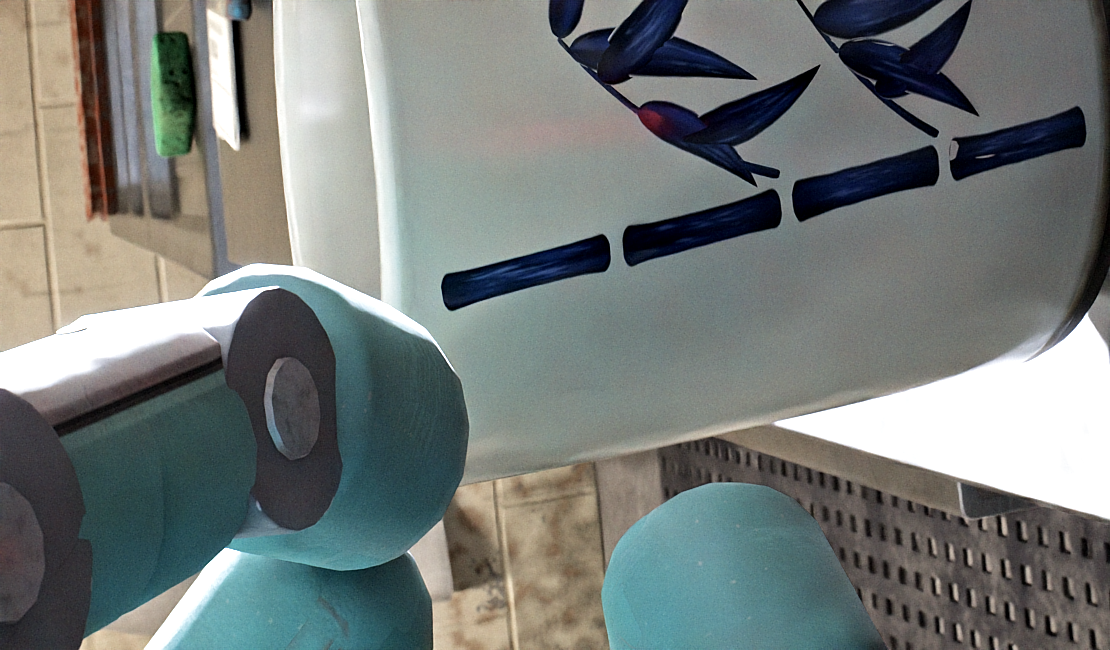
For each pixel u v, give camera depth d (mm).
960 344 222
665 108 193
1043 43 212
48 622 103
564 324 194
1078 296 225
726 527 158
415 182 183
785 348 208
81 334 121
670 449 3374
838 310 208
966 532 2315
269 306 132
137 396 116
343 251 247
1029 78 211
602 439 209
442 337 188
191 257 1659
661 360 202
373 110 183
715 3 198
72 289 3511
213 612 158
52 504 105
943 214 209
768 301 203
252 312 130
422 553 3661
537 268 190
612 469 3753
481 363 192
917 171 206
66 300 3506
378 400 141
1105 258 223
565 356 196
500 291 189
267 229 1098
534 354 194
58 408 109
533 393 197
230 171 1272
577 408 202
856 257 206
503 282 189
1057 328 229
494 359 192
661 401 206
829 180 202
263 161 1088
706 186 196
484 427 198
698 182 195
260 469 128
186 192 1746
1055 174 214
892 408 311
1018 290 219
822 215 202
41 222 3500
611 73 192
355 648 157
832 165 201
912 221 207
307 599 156
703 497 161
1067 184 215
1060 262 220
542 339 193
